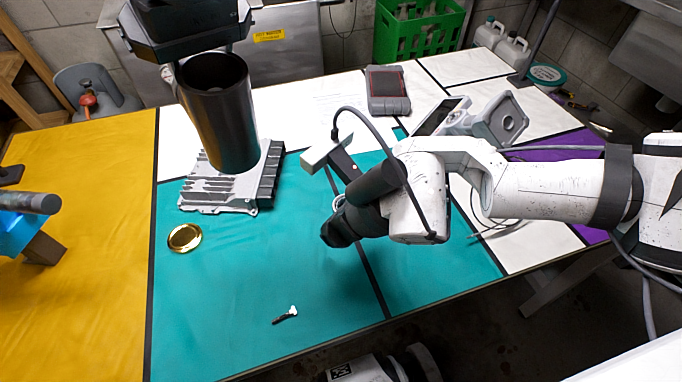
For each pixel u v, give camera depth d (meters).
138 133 0.869
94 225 0.682
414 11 1.850
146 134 0.866
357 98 0.967
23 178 0.767
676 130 1.536
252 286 0.596
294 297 0.583
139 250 0.644
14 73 1.333
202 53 0.357
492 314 1.298
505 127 0.623
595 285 1.375
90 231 0.673
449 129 0.738
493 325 1.271
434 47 1.734
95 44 1.529
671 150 0.287
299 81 1.026
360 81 1.026
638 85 1.685
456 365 1.182
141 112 0.927
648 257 0.310
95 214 0.700
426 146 0.366
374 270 0.616
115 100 1.470
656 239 0.303
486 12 2.096
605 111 1.843
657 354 0.065
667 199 0.293
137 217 0.695
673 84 1.133
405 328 1.265
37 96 1.614
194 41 0.303
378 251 0.642
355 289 0.592
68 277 0.608
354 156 0.812
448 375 1.162
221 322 0.555
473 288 0.593
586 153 0.817
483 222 0.685
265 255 0.637
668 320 1.282
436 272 0.613
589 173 0.323
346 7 1.781
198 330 0.547
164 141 0.848
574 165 0.335
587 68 1.913
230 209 0.698
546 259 0.630
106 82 1.412
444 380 1.152
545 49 2.144
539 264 0.623
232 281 0.602
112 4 1.119
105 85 1.409
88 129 0.880
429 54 1.758
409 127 0.883
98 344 0.533
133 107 1.543
